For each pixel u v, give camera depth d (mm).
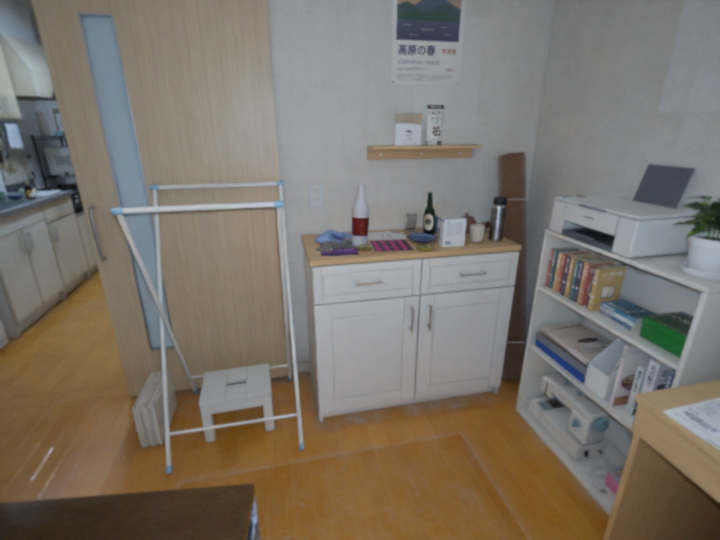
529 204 2274
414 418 1961
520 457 1728
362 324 1785
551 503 1517
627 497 1131
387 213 2130
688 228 1302
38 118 3944
